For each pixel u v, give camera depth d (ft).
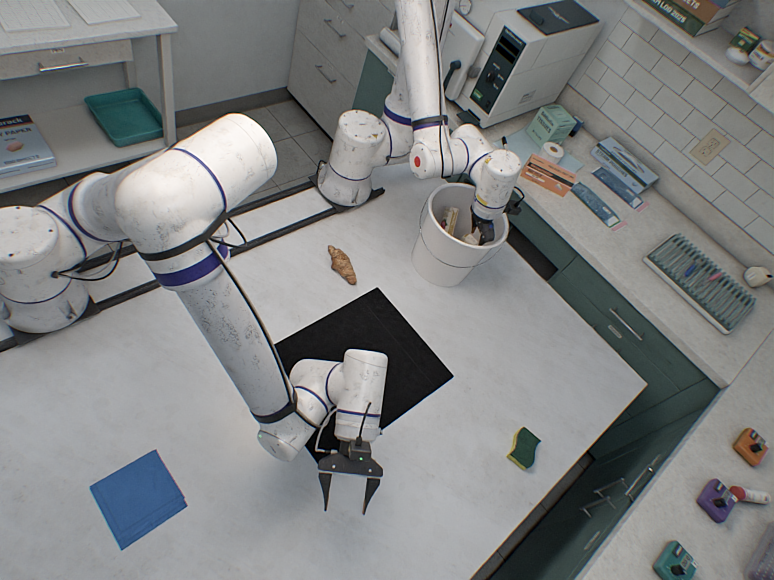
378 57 7.548
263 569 3.913
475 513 4.591
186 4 7.994
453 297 5.911
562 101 7.889
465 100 6.969
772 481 5.069
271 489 4.237
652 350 6.290
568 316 6.241
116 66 8.030
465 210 5.963
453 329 5.656
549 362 5.768
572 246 6.388
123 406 4.283
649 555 4.295
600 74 7.355
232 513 4.063
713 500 4.645
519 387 5.470
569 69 7.292
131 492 3.945
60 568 3.596
